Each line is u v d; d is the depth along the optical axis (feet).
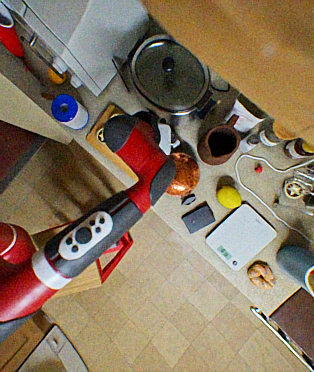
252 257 2.456
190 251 5.557
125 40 2.408
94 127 2.717
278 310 2.505
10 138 6.272
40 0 1.914
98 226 1.197
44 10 1.913
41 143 6.125
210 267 5.488
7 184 6.287
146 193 1.268
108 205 1.248
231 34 0.622
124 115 1.395
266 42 0.574
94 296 5.947
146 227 5.720
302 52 0.552
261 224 2.439
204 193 2.584
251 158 2.504
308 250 2.432
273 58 0.589
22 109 3.993
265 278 2.424
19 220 6.258
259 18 0.562
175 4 0.708
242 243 2.470
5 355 5.060
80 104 2.618
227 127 2.003
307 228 2.429
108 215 1.211
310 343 2.479
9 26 2.521
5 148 6.297
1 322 1.119
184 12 0.698
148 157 1.309
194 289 5.551
